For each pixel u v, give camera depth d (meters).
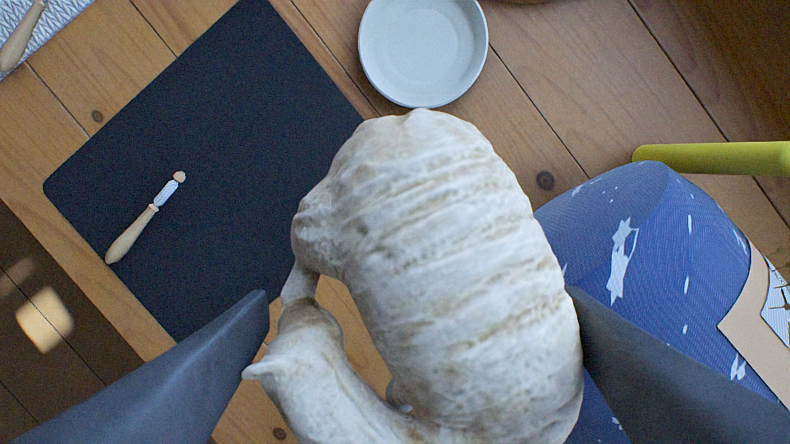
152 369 0.068
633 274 0.210
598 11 0.348
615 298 0.211
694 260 0.211
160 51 0.368
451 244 0.077
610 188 0.260
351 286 0.089
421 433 0.087
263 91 0.367
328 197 0.090
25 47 0.366
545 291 0.080
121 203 0.386
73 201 0.388
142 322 0.402
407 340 0.080
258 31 0.361
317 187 0.095
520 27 0.353
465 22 0.346
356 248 0.084
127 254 0.392
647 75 0.353
